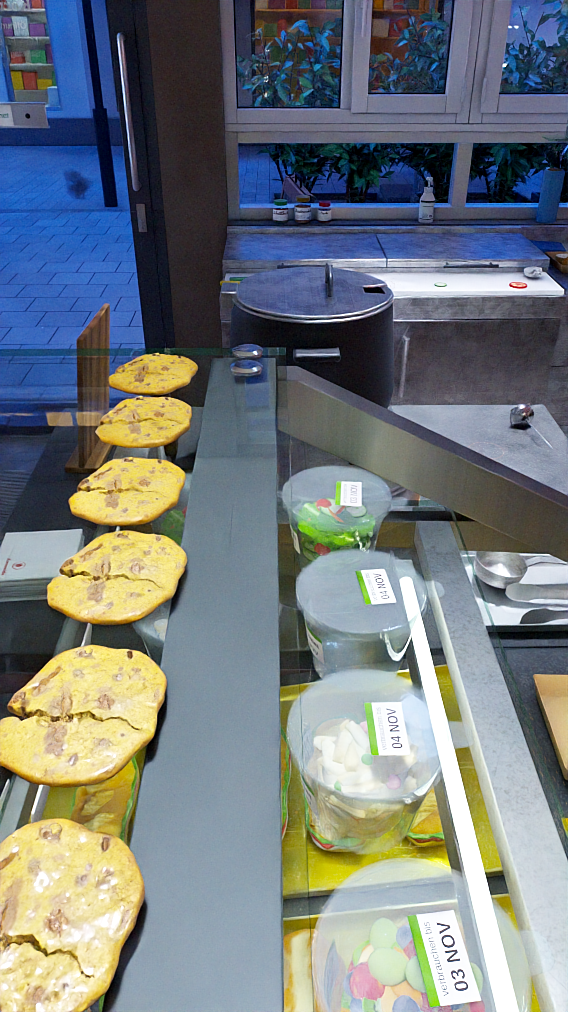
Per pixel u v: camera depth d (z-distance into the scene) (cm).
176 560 48.7
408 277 268.3
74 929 28.9
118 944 28.8
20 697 39.0
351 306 130.4
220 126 284.4
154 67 273.3
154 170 292.6
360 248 283.2
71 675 40.2
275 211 303.7
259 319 129.9
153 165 291.6
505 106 288.3
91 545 50.2
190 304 322.4
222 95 280.9
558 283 264.4
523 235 300.2
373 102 286.6
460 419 168.4
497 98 286.8
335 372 131.2
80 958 28.2
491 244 288.5
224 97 286.6
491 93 285.8
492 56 279.0
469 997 37.1
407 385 274.8
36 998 27.0
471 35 277.0
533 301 258.2
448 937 39.6
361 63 279.4
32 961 28.0
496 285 260.7
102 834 32.6
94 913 29.6
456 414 170.4
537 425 166.0
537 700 99.7
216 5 263.2
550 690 100.0
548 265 273.5
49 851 31.7
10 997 27.1
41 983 27.4
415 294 256.5
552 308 259.8
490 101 287.3
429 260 271.6
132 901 30.1
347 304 131.2
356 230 302.7
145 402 68.2
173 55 271.3
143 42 269.0
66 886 30.4
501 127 294.3
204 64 273.1
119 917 29.5
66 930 28.9
